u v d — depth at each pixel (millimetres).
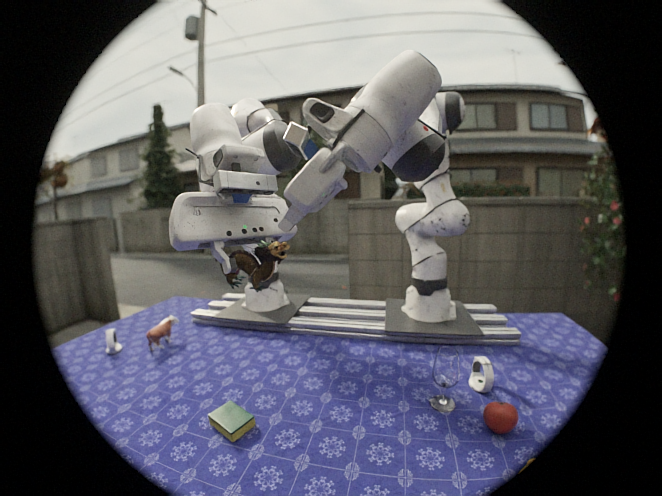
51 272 2397
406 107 327
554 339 723
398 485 348
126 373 633
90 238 2641
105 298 2703
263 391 589
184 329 921
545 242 1648
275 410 527
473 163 8353
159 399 544
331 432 465
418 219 822
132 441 408
